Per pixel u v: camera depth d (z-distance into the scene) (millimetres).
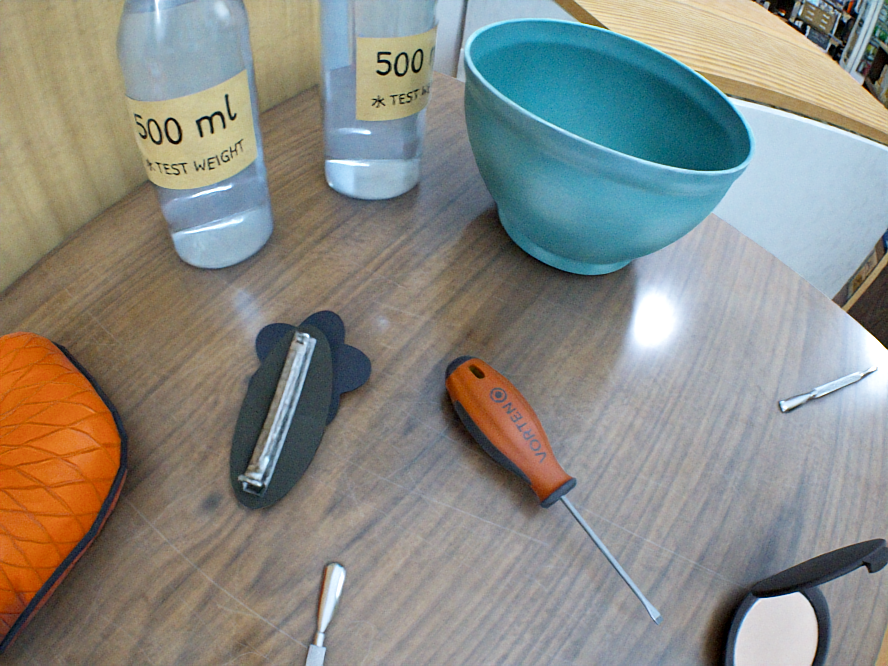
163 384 227
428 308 267
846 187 572
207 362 237
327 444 219
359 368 234
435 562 192
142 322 247
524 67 293
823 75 584
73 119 241
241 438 212
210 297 260
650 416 238
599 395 244
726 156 242
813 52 689
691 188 193
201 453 210
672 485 217
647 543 200
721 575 189
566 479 195
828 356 272
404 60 234
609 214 214
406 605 181
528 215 245
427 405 234
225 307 257
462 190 325
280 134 351
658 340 267
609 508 210
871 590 174
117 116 269
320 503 203
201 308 255
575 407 239
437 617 179
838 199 594
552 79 304
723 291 296
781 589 137
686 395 247
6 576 123
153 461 204
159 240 282
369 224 300
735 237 331
